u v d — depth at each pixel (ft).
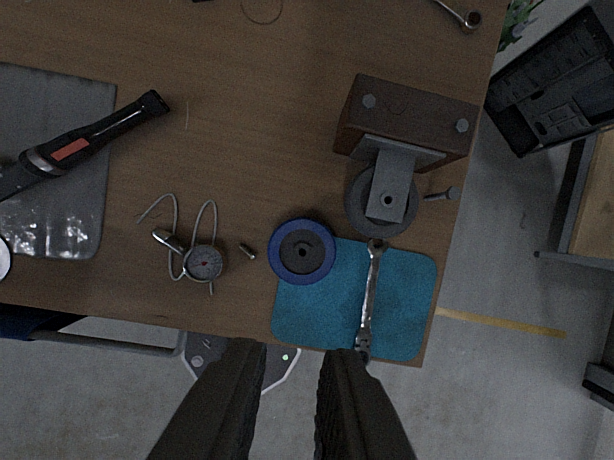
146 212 1.023
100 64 0.987
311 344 1.113
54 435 3.739
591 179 3.642
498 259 4.182
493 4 1.106
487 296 4.203
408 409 4.198
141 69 1.001
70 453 3.773
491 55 1.118
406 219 0.918
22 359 3.642
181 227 1.047
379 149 0.867
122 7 0.983
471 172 4.055
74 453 3.778
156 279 1.051
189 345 2.982
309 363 4.008
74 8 0.969
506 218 4.152
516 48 4.001
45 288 1.017
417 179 1.122
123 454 3.840
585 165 3.746
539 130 3.704
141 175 1.023
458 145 0.807
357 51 1.068
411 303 1.142
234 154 1.049
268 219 1.076
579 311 4.362
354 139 0.871
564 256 3.746
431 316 1.165
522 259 4.218
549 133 3.541
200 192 1.046
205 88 1.025
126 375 3.777
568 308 4.342
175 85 1.014
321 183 1.087
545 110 3.387
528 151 3.968
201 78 1.021
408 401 4.190
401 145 0.808
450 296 4.147
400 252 1.124
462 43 1.104
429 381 4.201
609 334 4.406
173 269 1.054
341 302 1.114
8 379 3.642
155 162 1.024
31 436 3.713
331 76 1.064
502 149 4.078
